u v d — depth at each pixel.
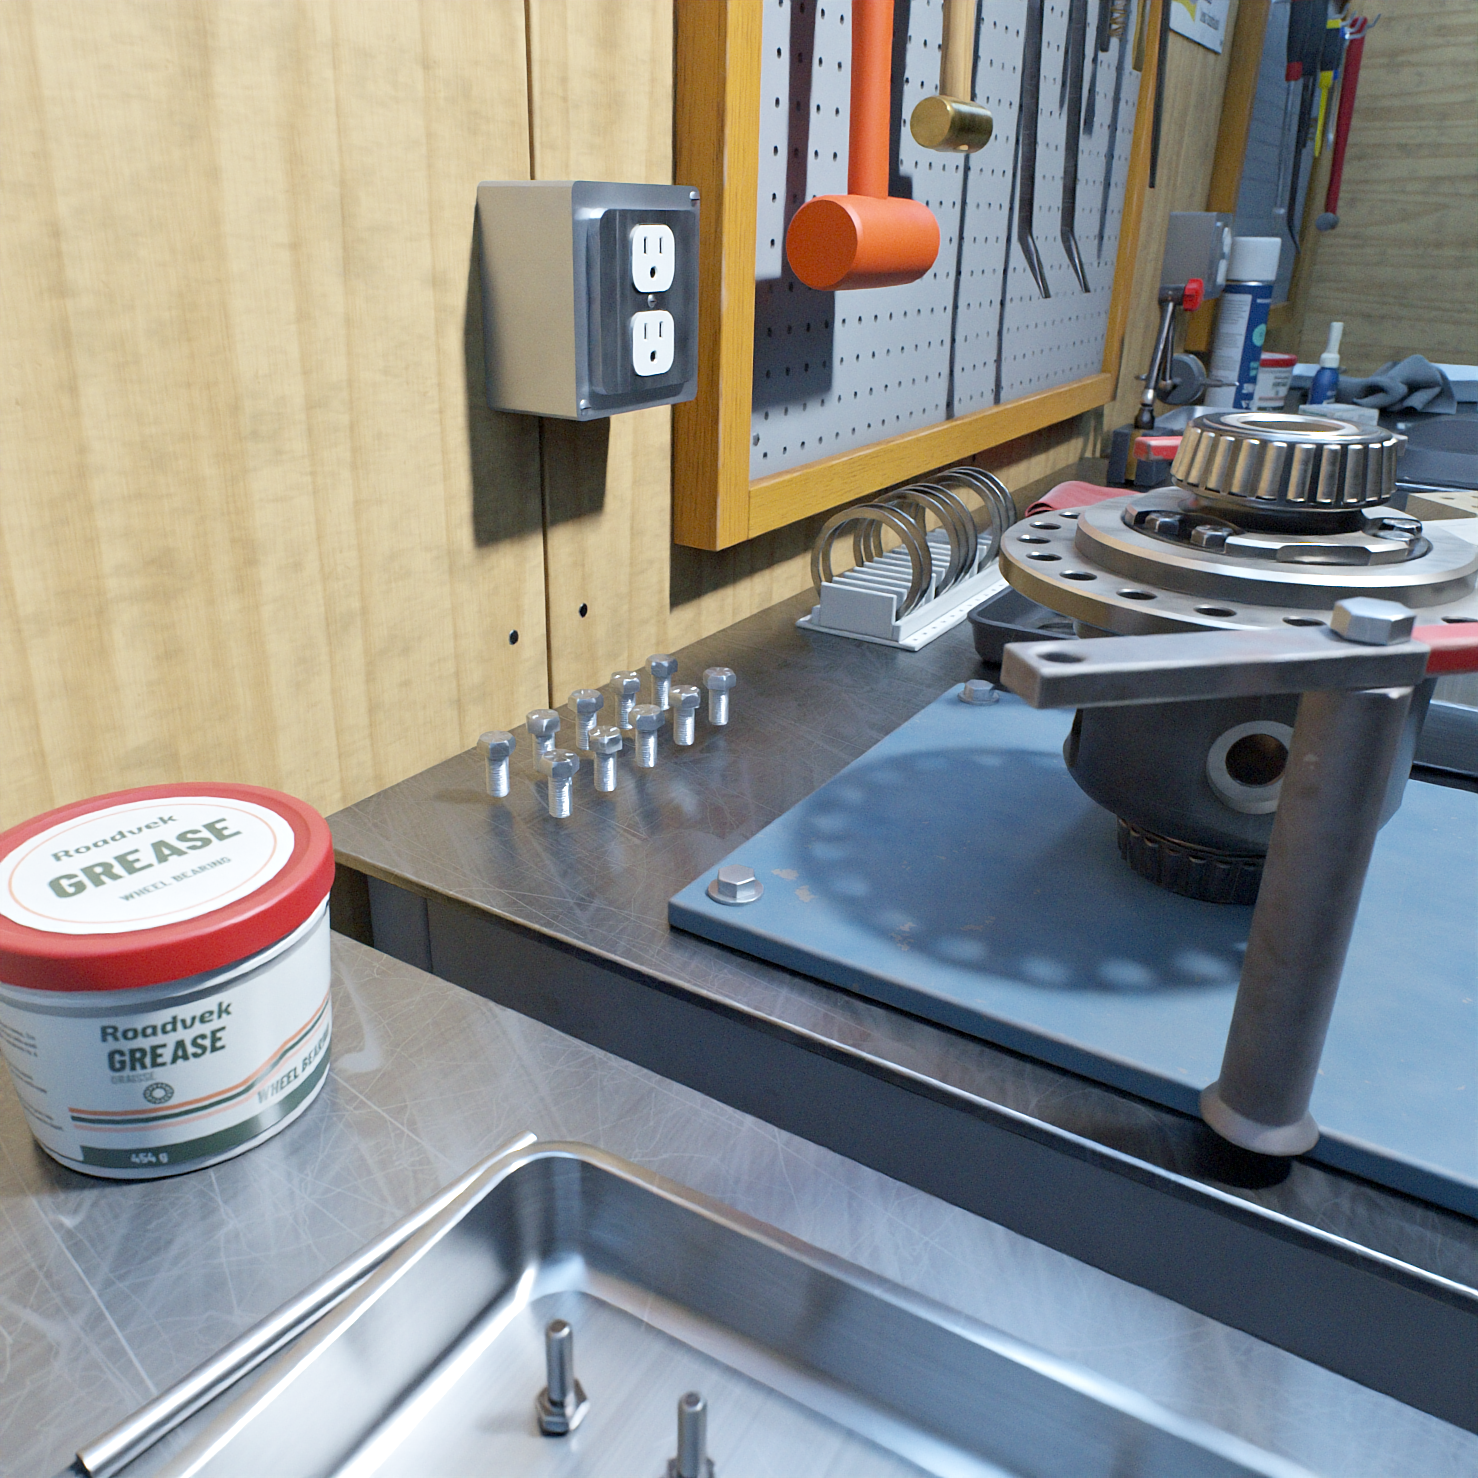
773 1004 0.439
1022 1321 0.314
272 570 0.516
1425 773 0.633
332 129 0.493
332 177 0.498
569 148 0.611
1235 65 1.632
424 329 0.557
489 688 0.650
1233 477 0.428
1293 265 2.244
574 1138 0.374
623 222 0.562
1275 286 2.143
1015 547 0.472
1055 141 1.106
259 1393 0.252
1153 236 1.518
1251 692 0.299
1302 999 0.339
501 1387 0.291
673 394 0.636
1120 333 1.370
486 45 0.551
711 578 0.815
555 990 0.536
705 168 0.674
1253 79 1.627
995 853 0.521
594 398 0.582
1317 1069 0.354
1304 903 0.330
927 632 0.824
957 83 0.794
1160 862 0.489
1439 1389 0.370
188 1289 0.320
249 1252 0.331
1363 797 0.316
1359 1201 0.354
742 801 0.591
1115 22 1.035
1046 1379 0.260
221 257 0.465
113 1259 0.328
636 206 0.577
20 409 0.415
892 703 0.714
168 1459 0.276
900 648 0.806
